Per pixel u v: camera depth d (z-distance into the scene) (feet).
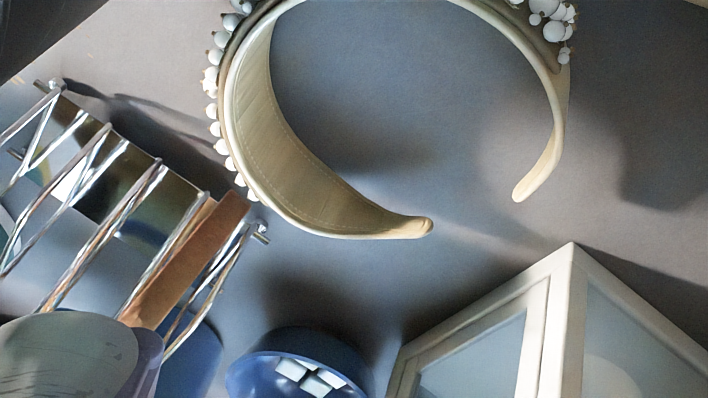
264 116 1.024
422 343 1.277
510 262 1.142
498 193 1.063
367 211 1.079
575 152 0.984
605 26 0.863
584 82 0.916
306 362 1.355
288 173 1.048
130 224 1.269
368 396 1.255
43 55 1.137
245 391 1.391
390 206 1.137
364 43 0.967
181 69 1.079
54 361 0.177
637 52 0.873
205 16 1.009
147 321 0.899
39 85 1.128
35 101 1.206
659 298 1.105
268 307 1.383
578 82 0.918
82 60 1.121
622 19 0.853
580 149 0.978
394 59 0.970
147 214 1.240
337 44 0.979
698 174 0.953
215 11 0.999
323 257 1.253
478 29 0.910
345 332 1.367
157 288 0.924
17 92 1.204
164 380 1.327
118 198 1.234
